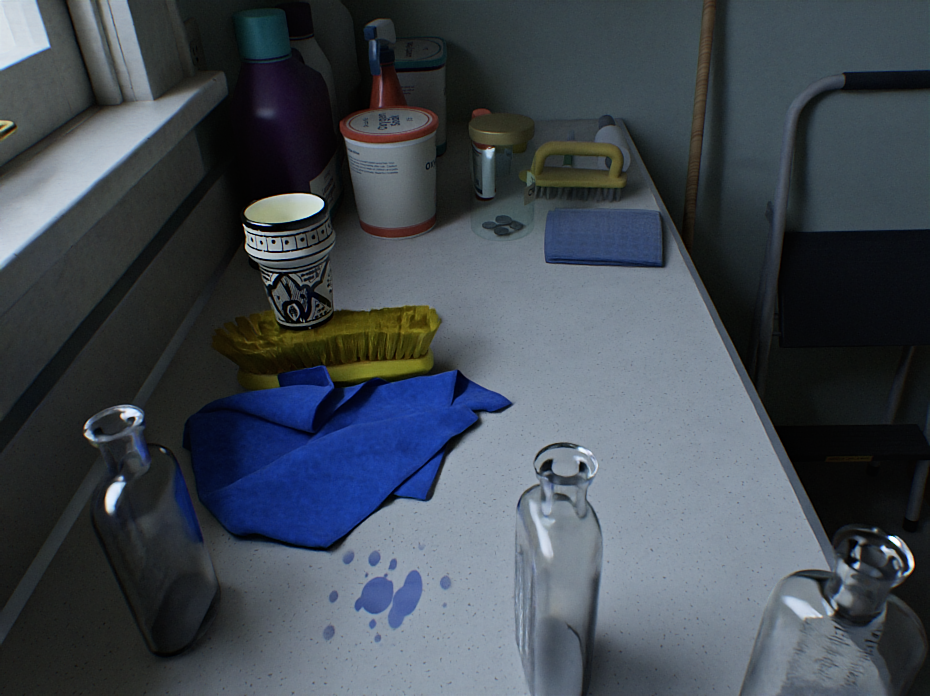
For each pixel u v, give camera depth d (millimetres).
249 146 970
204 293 932
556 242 994
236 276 975
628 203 1128
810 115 1465
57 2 732
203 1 1004
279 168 983
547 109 1468
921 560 1691
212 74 894
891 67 1412
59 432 619
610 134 1236
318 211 677
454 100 1461
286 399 687
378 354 750
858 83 1398
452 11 1371
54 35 726
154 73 809
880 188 1546
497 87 1446
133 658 516
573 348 813
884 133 1482
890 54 1399
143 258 798
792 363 1793
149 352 785
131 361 745
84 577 576
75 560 590
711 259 1643
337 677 500
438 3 1364
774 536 588
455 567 573
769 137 1491
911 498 1725
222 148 1068
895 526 1776
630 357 795
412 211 1027
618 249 975
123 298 728
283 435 680
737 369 770
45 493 598
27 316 584
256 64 945
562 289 920
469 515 616
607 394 744
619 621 528
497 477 652
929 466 1815
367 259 1003
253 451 661
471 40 1399
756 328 1686
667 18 1372
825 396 1847
